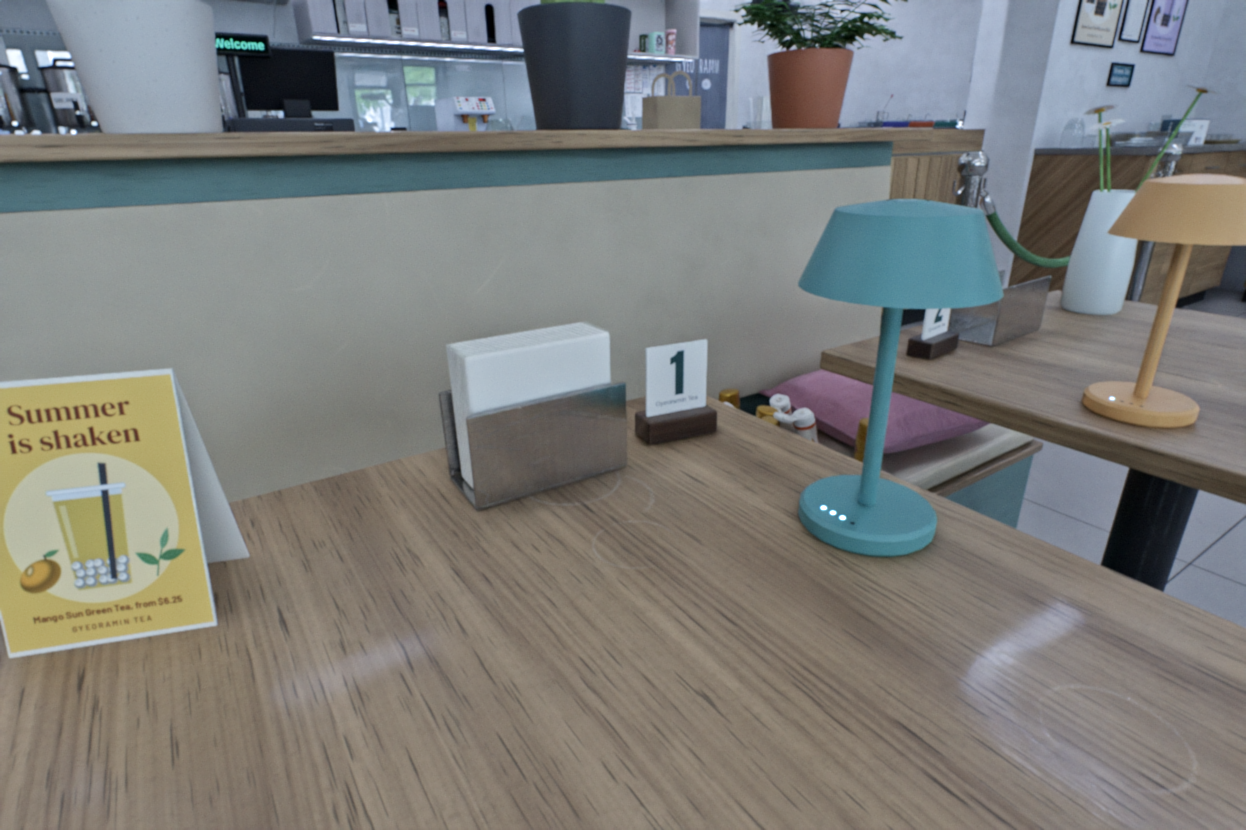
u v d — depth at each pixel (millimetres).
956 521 470
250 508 503
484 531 468
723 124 6623
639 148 1122
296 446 922
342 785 284
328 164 873
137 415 358
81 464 354
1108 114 3831
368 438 974
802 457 569
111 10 669
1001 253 3734
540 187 1029
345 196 882
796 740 302
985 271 364
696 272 1237
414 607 393
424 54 4884
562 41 942
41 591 358
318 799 278
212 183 810
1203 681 330
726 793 278
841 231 381
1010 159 3586
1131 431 607
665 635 367
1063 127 3606
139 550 366
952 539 450
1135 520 840
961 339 880
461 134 867
